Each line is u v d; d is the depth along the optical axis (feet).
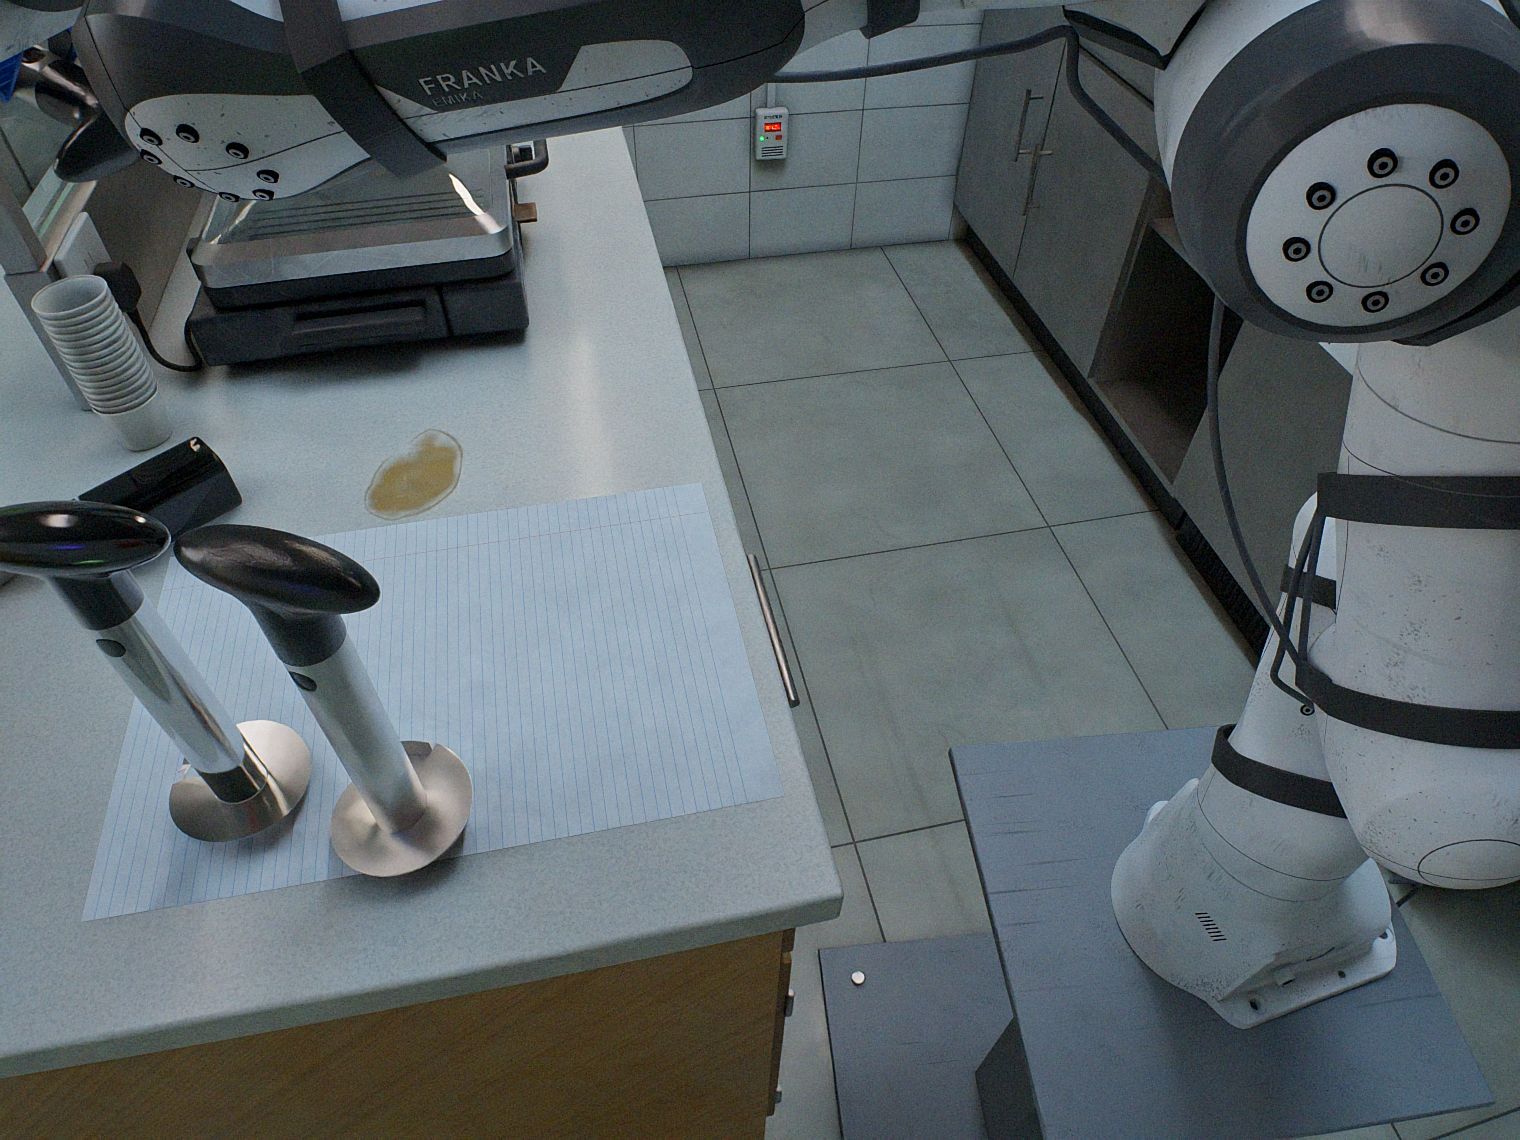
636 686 2.139
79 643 2.188
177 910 1.766
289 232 2.988
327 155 1.100
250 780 1.847
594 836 1.893
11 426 2.722
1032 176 7.055
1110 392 6.926
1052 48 6.703
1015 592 6.121
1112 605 6.061
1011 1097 3.631
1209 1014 2.291
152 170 3.232
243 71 0.983
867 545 6.380
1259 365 5.157
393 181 3.230
